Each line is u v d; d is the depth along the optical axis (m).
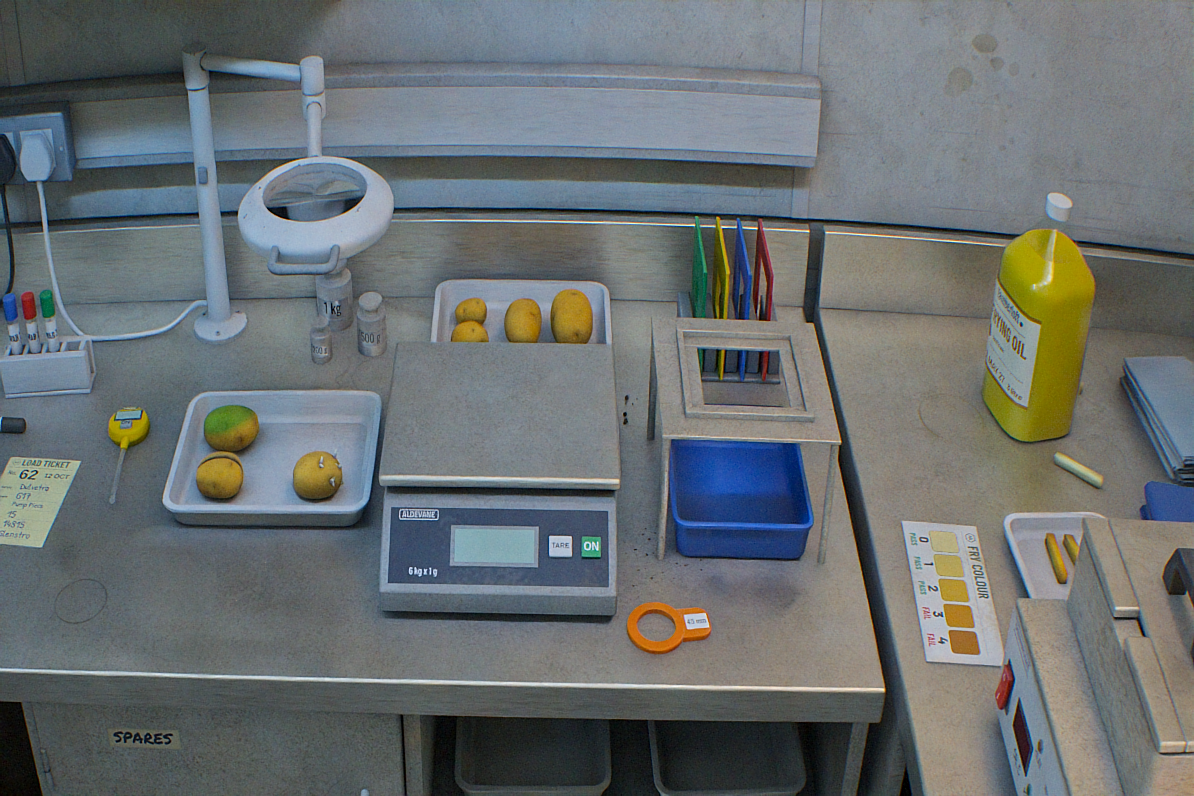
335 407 1.882
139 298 2.113
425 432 1.692
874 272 1.995
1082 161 1.896
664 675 1.560
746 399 1.889
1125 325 1.988
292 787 1.701
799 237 1.980
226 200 2.058
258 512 1.728
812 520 1.646
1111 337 1.981
